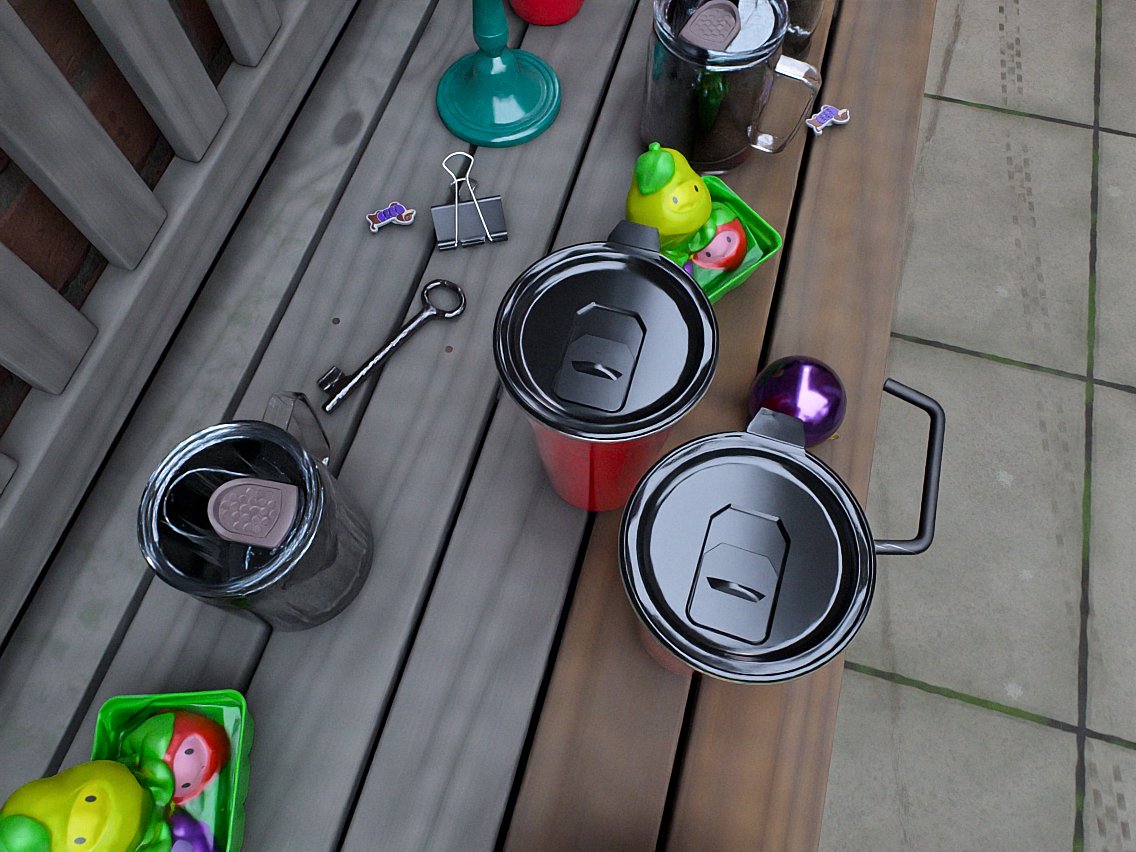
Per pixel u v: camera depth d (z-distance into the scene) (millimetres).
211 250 521
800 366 474
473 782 438
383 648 467
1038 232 1131
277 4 555
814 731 446
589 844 425
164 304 489
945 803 839
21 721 453
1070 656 897
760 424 333
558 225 942
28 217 438
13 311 389
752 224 534
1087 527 957
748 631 307
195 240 502
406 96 642
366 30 672
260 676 462
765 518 326
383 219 582
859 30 665
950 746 861
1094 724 868
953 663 896
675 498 328
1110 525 957
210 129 499
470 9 681
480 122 617
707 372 345
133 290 462
